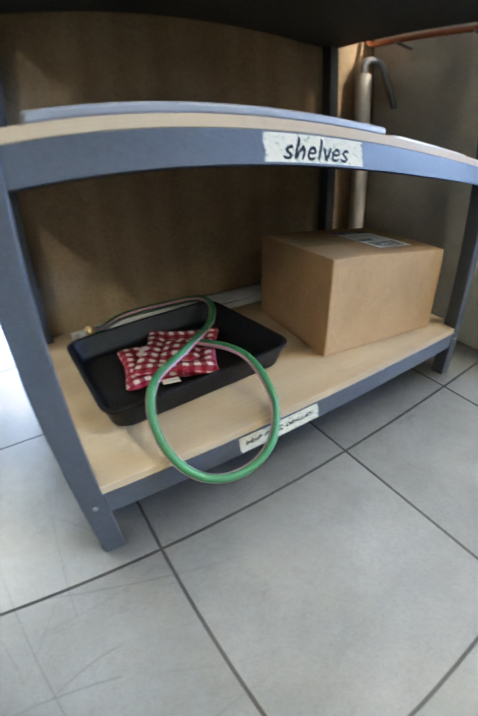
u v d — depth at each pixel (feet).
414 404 2.169
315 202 2.987
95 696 0.854
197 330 2.048
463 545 1.292
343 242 1.995
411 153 1.255
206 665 0.974
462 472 1.650
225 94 2.109
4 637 0.981
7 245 0.700
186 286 2.716
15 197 1.664
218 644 1.040
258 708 0.846
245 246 2.829
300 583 1.237
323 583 1.230
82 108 0.662
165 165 0.817
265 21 1.742
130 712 0.821
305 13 1.593
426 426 1.981
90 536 1.420
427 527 1.399
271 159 0.961
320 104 2.513
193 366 1.715
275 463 1.802
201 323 2.318
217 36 1.848
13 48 1.320
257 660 0.988
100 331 2.098
